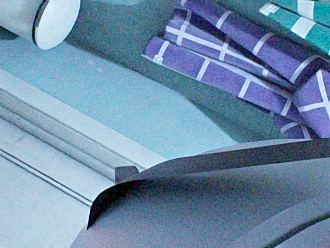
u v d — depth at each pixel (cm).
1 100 224.1
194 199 11.2
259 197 10.8
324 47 189.7
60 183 213.3
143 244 10.8
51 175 214.4
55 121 218.2
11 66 231.0
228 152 11.6
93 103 226.7
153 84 238.5
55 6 216.1
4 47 236.6
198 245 10.1
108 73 237.8
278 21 192.7
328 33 190.2
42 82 228.7
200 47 210.5
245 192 11.0
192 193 11.4
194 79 232.6
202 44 210.4
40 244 198.6
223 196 11.0
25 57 235.2
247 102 221.0
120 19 234.1
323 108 201.3
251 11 211.4
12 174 213.5
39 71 231.9
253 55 211.7
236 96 222.3
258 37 206.1
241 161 10.7
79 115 219.9
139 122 224.9
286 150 10.6
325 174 11.3
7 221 201.7
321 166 11.6
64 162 218.9
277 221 7.9
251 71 212.2
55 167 216.8
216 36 214.0
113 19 235.4
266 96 209.8
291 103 208.5
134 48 237.3
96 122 219.2
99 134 216.0
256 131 231.6
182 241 10.4
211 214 10.7
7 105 224.0
